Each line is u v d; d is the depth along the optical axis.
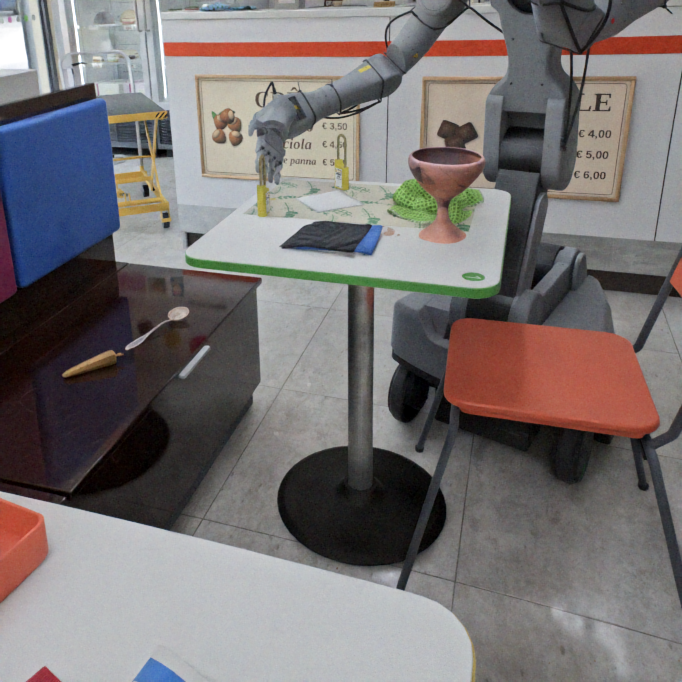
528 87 1.767
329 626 0.592
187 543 0.681
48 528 0.708
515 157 1.834
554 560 1.611
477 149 2.850
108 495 1.381
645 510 1.751
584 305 1.939
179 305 1.902
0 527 0.699
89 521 0.714
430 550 1.643
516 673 1.368
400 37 1.911
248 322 2.036
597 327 1.821
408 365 1.987
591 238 2.817
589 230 2.812
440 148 1.440
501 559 1.615
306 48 2.953
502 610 1.493
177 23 3.116
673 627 1.458
